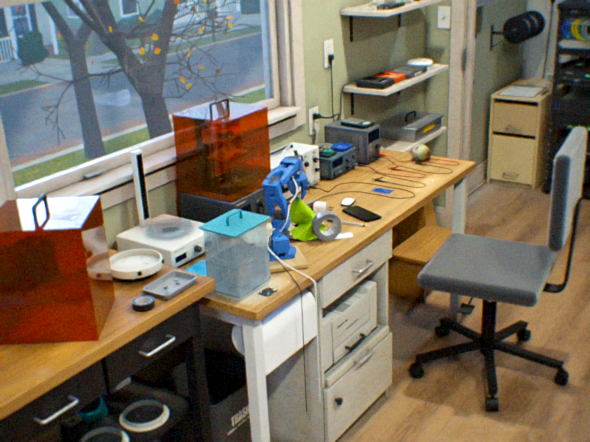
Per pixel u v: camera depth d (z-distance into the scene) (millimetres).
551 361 3006
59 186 2385
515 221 4555
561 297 3671
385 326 2867
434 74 3773
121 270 2133
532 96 4849
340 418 2673
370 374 2803
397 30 3869
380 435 2784
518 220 4567
